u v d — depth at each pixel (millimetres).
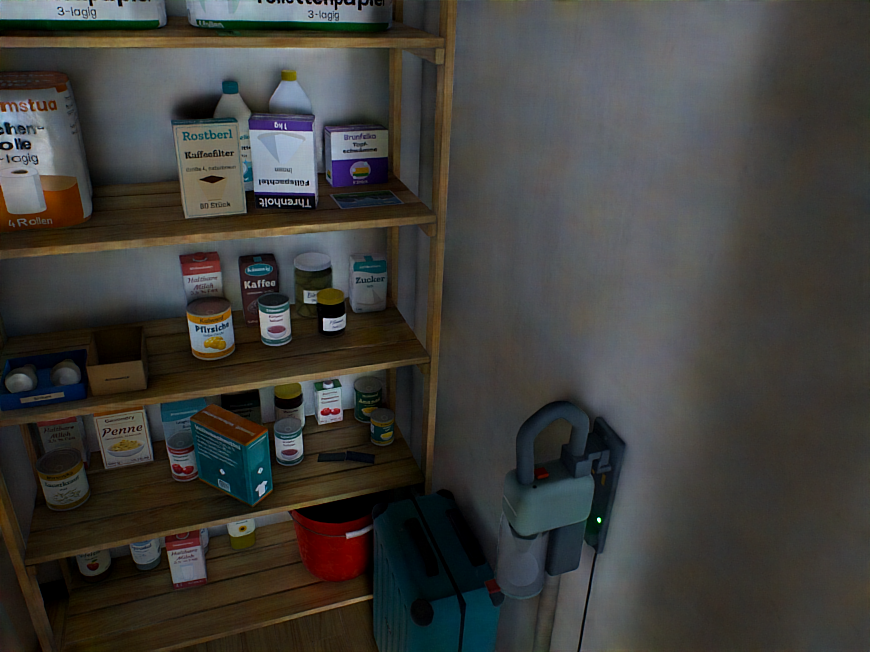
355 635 2050
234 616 1948
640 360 1048
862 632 738
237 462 1716
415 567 1602
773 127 762
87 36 1163
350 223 1477
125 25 1251
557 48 1154
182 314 1850
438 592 1543
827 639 783
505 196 1409
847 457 728
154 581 2041
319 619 2093
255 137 1448
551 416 1060
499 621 1751
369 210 1543
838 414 731
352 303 1880
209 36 1231
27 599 1629
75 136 1342
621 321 1082
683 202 914
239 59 1612
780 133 755
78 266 1702
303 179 1496
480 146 1491
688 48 869
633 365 1067
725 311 867
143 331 1611
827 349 734
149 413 1951
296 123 1439
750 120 791
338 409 2076
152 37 1195
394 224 1513
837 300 715
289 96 1545
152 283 1784
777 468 820
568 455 1134
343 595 2027
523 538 1156
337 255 1924
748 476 867
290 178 1493
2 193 1309
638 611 1142
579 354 1214
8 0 1171
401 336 1788
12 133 1275
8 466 1880
